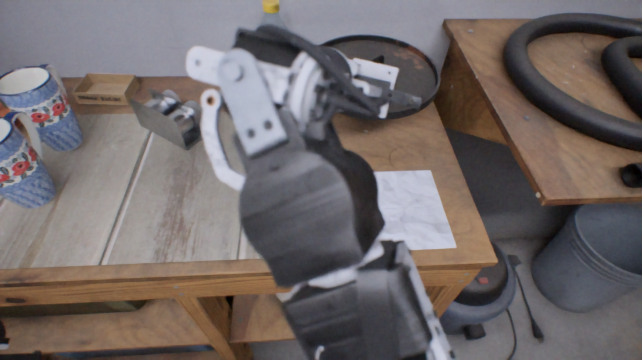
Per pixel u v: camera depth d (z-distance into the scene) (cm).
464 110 76.9
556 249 131.5
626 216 128.9
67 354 108.7
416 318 19.1
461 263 56.0
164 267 54.1
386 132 74.8
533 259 152.6
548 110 56.7
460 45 71.3
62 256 54.6
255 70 18.5
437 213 61.8
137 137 71.7
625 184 48.8
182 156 68.7
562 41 73.5
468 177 123.3
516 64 61.7
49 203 60.8
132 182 64.2
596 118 52.4
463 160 116.2
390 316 18.7
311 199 18.3
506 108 58.8
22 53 79.2
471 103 73.7
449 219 61.1
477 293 108.7
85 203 61.0
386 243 24.1
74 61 81.4
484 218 144.8
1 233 56.9
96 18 74.3
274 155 18.7
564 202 47.8
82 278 52.6
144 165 66.9
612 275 113.7
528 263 151.3
